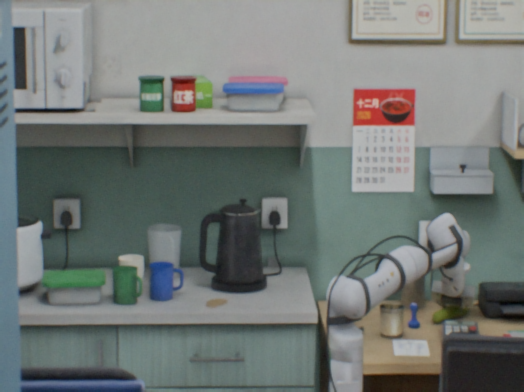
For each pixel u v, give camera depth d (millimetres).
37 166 4634
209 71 4611
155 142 4638
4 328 2078
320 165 4673
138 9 4572
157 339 4200
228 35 4596
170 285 4300
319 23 4603
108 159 4640
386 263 3836
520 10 4607
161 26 4583
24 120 4238
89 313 4161
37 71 4228
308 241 4709
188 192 4668
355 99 4639
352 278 3755
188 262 4703
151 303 4269
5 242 2087
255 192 4677
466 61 4641
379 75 4636
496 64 4647
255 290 4400
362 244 4718
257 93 4628
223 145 4649
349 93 4641
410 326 4431
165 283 4287
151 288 4301
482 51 4638
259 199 4681
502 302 4545
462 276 4413
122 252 4689
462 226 4723
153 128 4631
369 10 4586
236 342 4212
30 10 4201
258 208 4473
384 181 4683
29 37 4212
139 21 4578
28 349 4188
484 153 4684
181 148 4645
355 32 4595
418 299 4633
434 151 4676
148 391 4223
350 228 4708
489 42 4620
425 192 4701
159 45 4592
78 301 4285
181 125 4634
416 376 4760
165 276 4283
